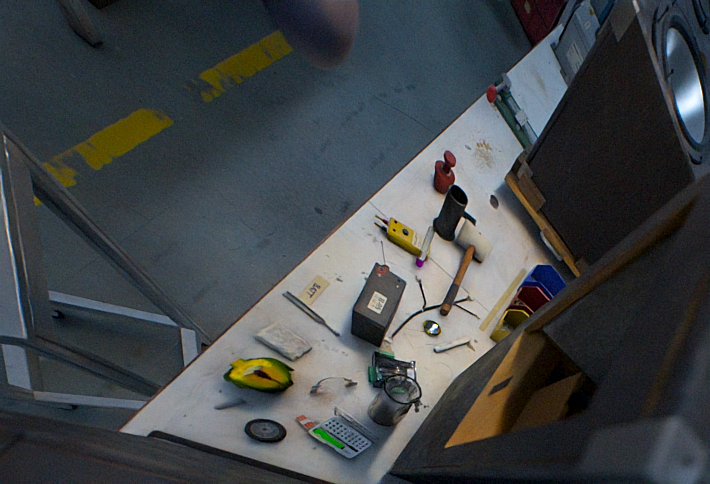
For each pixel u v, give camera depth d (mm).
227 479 239
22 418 201
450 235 630
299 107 1053
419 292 611
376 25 1174
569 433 141
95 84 792
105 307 754
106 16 793
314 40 219
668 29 488
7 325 372
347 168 1157
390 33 1206
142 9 828
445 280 643
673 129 514
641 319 153
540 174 640
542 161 617
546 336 421
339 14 212
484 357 505
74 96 774
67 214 474
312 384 512
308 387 509
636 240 240
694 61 550
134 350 873
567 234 744
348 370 544
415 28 1262
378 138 1213
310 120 1075
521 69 714
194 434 430
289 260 1074
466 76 1418
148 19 835
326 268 509
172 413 414
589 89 501
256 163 997
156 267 885
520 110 699
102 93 800
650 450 95
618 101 503
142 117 844
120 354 858
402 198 575
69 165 779
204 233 938
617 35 441
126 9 811
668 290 149
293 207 1067
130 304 861
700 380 102
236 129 961
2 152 364
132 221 850
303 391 505
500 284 732
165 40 857
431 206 610
